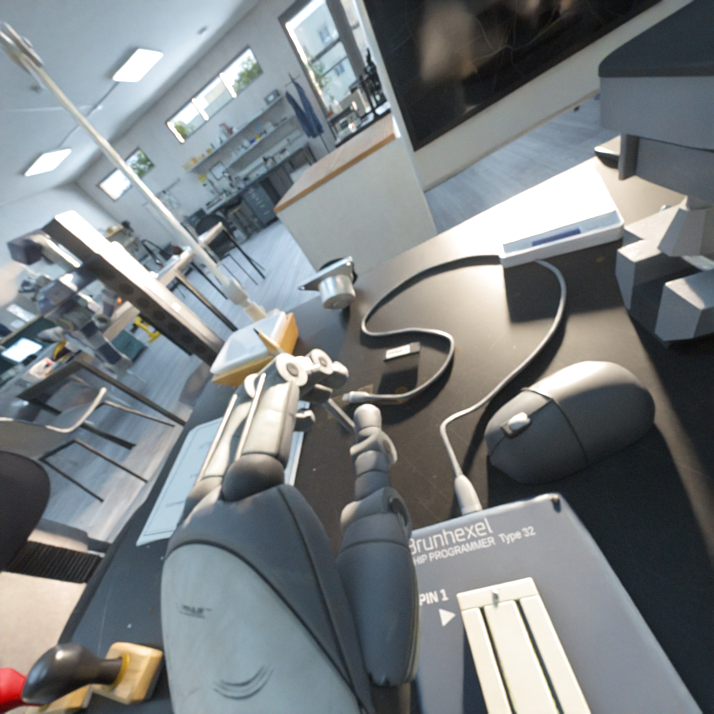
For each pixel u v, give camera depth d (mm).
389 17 207
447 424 217
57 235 1226
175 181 6190
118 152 5866
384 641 75
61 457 2468
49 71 3011
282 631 66
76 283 1213
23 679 214
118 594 285
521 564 136
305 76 5103
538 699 102
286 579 72
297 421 175
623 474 161
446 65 224
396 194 1256
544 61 222
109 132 5231
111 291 1602
